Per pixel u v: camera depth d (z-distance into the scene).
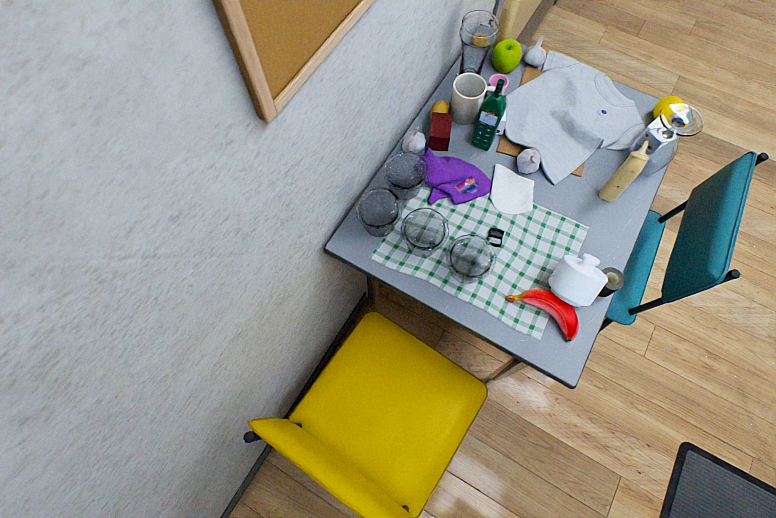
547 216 1.020
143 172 0.445
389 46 0.810
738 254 1.781
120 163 0.416
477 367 1.610
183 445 0.855
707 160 1.954
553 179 1.052
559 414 1.548
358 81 0.767
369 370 1.142
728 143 1.988
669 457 1.497
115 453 0.653
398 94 0.967
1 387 0.420
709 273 0.922
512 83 1.175
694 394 1.574
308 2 0.526
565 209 1.029
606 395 1.573
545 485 1.463
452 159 1.064
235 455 1.189
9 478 0.488
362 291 1.598
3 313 0.385
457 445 1.098
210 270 0.640
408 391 1.124
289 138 0.657
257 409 1.164
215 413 0.920
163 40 0.394
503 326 0.923
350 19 0.615
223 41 0.455
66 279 0.425
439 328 1.665
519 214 1.023
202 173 0.524
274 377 1.160
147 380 0.634
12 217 0.352
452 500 1.446
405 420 1.097
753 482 1.465
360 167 0.976
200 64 0.443
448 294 0.949
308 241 0.916
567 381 0.880
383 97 0.900
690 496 1.447
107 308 0.493
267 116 0.553
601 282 0.856
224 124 0.517
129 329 0.544
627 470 1.481
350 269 1.310
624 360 1.620
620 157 1.084
